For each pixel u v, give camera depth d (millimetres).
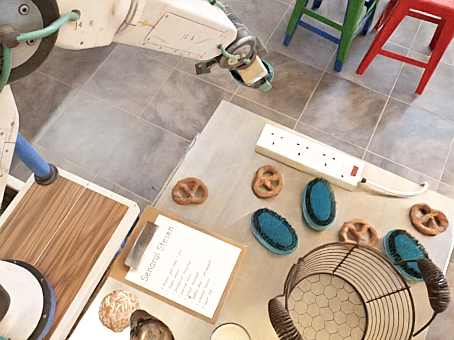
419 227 825
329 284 784
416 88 1972
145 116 1895
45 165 807
